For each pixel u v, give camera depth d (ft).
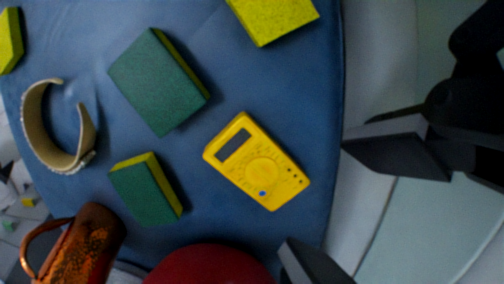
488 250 0.185
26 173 3.370
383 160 0.180
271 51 0.674
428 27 0.294
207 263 0.806
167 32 0.619
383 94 0.626
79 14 0.524
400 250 0.513
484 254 0.195
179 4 0.575
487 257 0.182
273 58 0.687
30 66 0.569
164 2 0.564
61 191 0.919
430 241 0.377
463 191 0.276
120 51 0.631
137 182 0.775
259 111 0.778
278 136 0.830
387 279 0.562
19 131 0.709
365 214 0.843
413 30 0.383
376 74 0.640
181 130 0.797
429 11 0.267
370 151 0.183
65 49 0.582
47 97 0.662
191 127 0.793
